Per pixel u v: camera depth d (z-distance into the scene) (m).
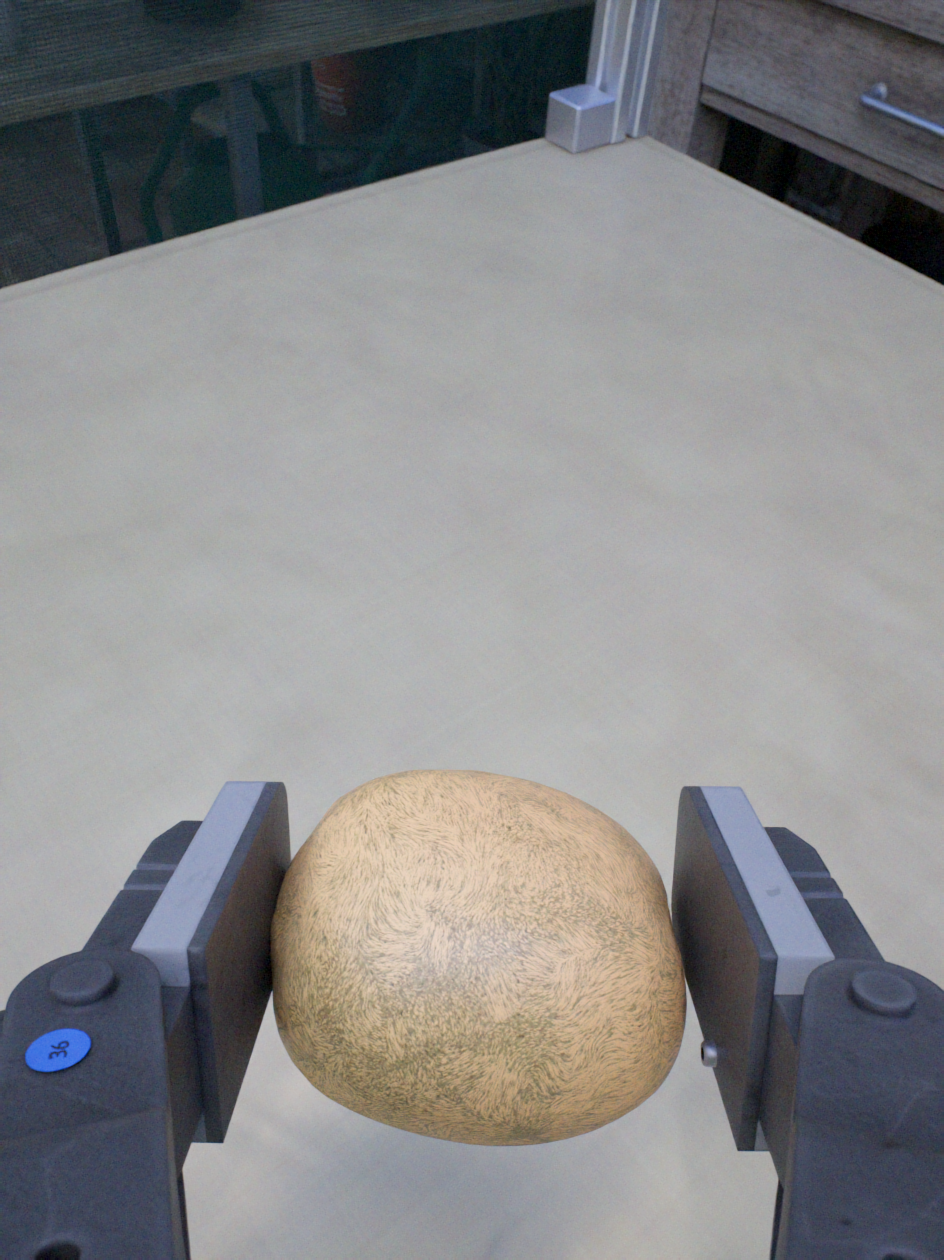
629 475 0.370
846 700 0.302
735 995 0.094
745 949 0.091
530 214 0.512
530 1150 0.212
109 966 0.080
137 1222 0.053
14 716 0.282
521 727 0.289
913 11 0.824
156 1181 0.056
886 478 0.378
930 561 0.347
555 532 0.347
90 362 0.402
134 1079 0.070
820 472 0.378
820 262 0.495
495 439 0.381
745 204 0.535
